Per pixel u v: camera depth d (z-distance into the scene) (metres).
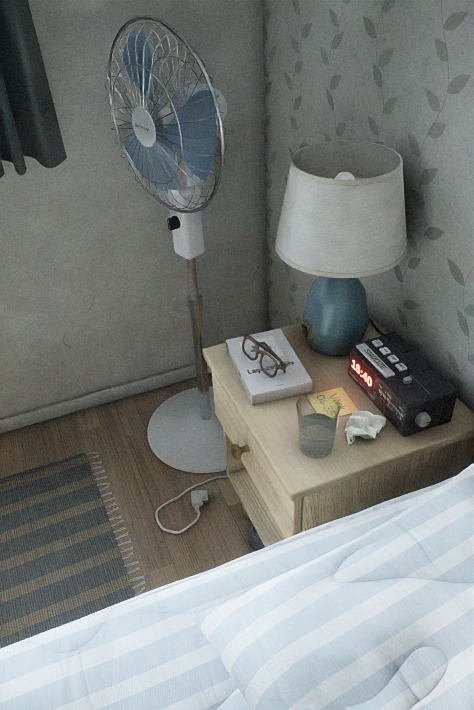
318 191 1.055
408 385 1.102
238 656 0.686
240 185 1.813
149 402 2.057
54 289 1.772
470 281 1.092
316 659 0.647
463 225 1.070
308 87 1.447
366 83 1.227
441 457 1.156
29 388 1.928
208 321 2.049
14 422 1.964
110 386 2.045
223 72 1.610
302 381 1.208
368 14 1.162
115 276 1.824
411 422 1.087
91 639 0.788
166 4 1.470
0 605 1.491
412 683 0.619
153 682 0.741
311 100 1.450
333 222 1.067
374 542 0.772
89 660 0.762
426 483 1.188
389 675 0.627
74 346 1.905
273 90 1.623
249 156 1.772
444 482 1.056
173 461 1.819
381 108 1.202
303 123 1.517
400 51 1.104
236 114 1.687
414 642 0.650
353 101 1.286
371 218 1.064
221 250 1.913
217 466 1.797
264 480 1.202
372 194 1.044
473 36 0.937
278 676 0.647
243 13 1.547
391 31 1.113
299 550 0.885
